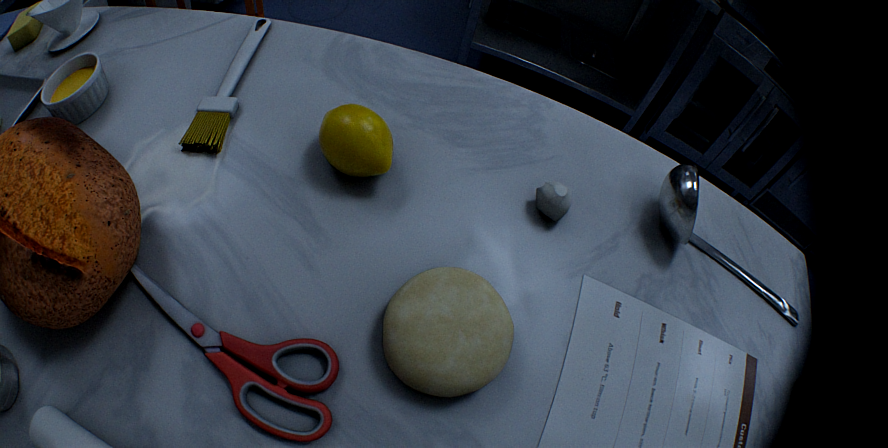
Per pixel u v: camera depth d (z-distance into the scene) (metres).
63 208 0.231
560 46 1.586
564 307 0.322
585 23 1.731
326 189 0.360
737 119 1.135
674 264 0.347
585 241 0.352
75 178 0.244
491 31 1.577
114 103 0.403
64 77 0.388
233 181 0.360
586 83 1.481
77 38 0.455
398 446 0.269
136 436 0.254
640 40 1.690
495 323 0.274
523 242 0.348
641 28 1.626
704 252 0.357
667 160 0.413
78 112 0.374
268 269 0.325
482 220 0.355
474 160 0.384
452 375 0.260
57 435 0.207
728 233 0.372
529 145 0.399
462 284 0.286
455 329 0.269
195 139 0.364
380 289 0.323
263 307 0.311
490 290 0.289
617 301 0.326
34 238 0.215
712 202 0.392
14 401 0.244
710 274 0.344
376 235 0.343
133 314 0.299
